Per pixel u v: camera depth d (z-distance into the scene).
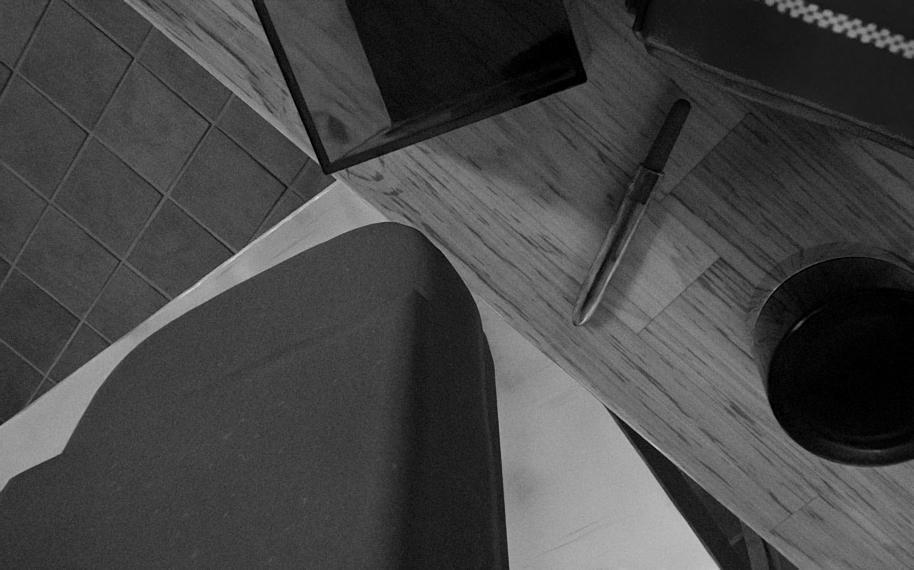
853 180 0.272
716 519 1.352
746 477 0.318
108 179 1.362
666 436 0.318
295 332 0.063
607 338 0.309
